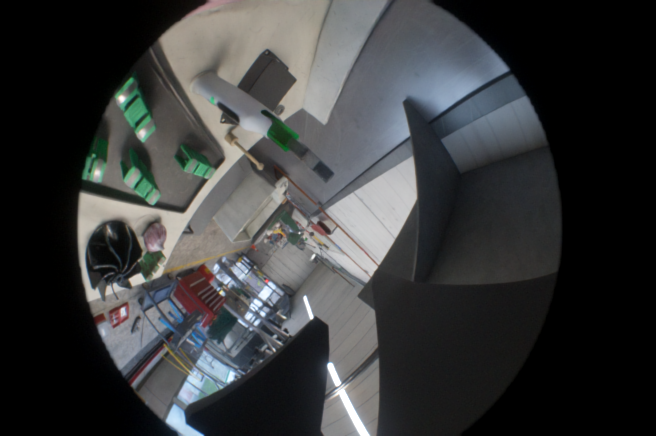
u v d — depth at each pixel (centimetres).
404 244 25.3
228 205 91.4
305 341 5.5
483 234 10.9
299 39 12.5
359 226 85.9
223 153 25.4
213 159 23.4
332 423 112.5
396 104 20.9
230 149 26.6
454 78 8.2
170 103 7.1
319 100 30.6
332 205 89.8
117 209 6.2
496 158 11.1
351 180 55.6
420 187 16.6
